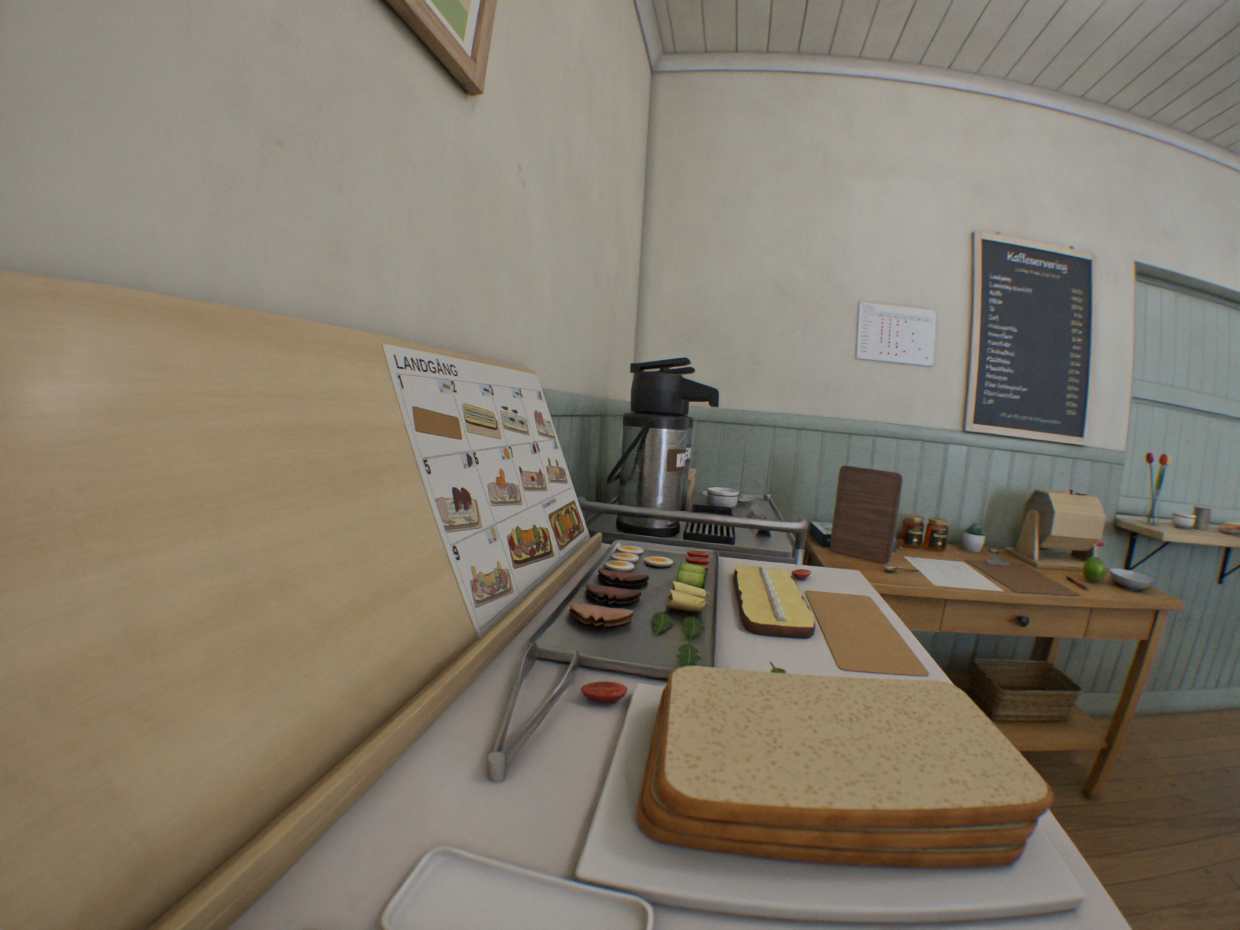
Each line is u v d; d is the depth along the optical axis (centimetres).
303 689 26.2
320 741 25.9
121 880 12.6
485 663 42.6
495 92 60.4
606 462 154.0
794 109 159.8
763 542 110.8
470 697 37.9
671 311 180.9
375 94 38.8
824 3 122.1
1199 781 102.9
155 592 19.5
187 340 24.4
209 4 20.6
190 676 19.9
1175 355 144.3
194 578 21.8
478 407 60.3
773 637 52.6
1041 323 148.5
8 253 14.6
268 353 30.7
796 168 163.3
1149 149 124.5
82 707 14.3
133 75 18.0
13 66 11.4
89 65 15.2
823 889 19.7
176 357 23.5
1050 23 97.9
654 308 182.1
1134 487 158.0
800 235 166.7
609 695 38.1
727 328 177.2
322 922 16.8
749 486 182.3
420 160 47.9
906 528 159.4
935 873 19.6
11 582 12.9
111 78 16.8
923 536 169.6
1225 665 137.9
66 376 16.9
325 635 29.3
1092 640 156.1
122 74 17.3
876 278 162.5
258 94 27.0
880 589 120.2
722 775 23.9
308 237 35.5
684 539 107.8
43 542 14.7
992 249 149.5
